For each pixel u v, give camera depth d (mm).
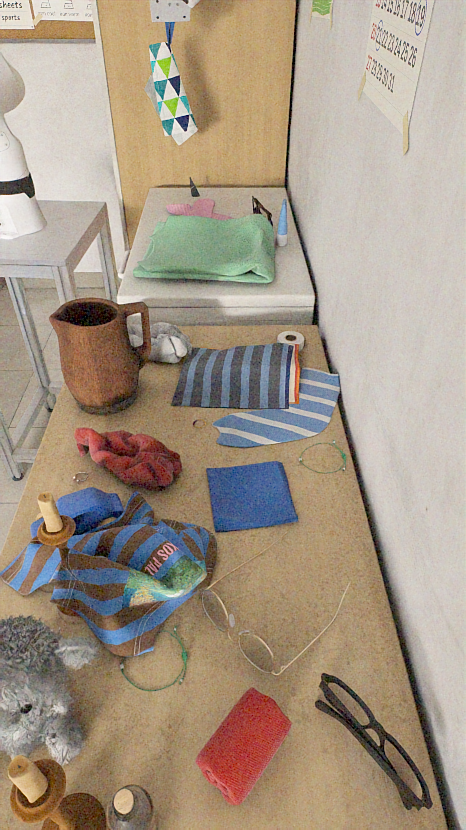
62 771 408
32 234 1482
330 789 514
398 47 644
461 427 487
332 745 542
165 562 633
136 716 562
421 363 584
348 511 770
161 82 1351
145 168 1716
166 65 1332
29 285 3072
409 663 632
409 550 628
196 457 851
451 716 515
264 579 686
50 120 2521
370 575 691
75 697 576
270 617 646
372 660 608
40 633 502
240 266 1185
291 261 1303
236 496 785
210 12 1453
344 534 739
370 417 791
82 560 587
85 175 2688
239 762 485
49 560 663
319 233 1197
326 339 1127
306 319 1218
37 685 462
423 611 586
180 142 1504
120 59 1520
